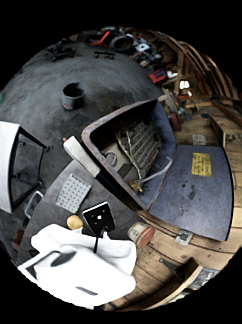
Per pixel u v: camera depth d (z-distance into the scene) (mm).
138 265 247
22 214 417
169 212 361
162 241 314
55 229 103
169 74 1363
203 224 187
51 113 639
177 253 197
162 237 335
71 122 842
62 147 825
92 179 238
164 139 762
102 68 844
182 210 321
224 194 173
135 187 404
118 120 464
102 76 916
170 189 459
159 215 384
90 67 691
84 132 210
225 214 111
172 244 262
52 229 98
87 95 878
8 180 111
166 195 448
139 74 1576
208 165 356
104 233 158
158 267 180
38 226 121
